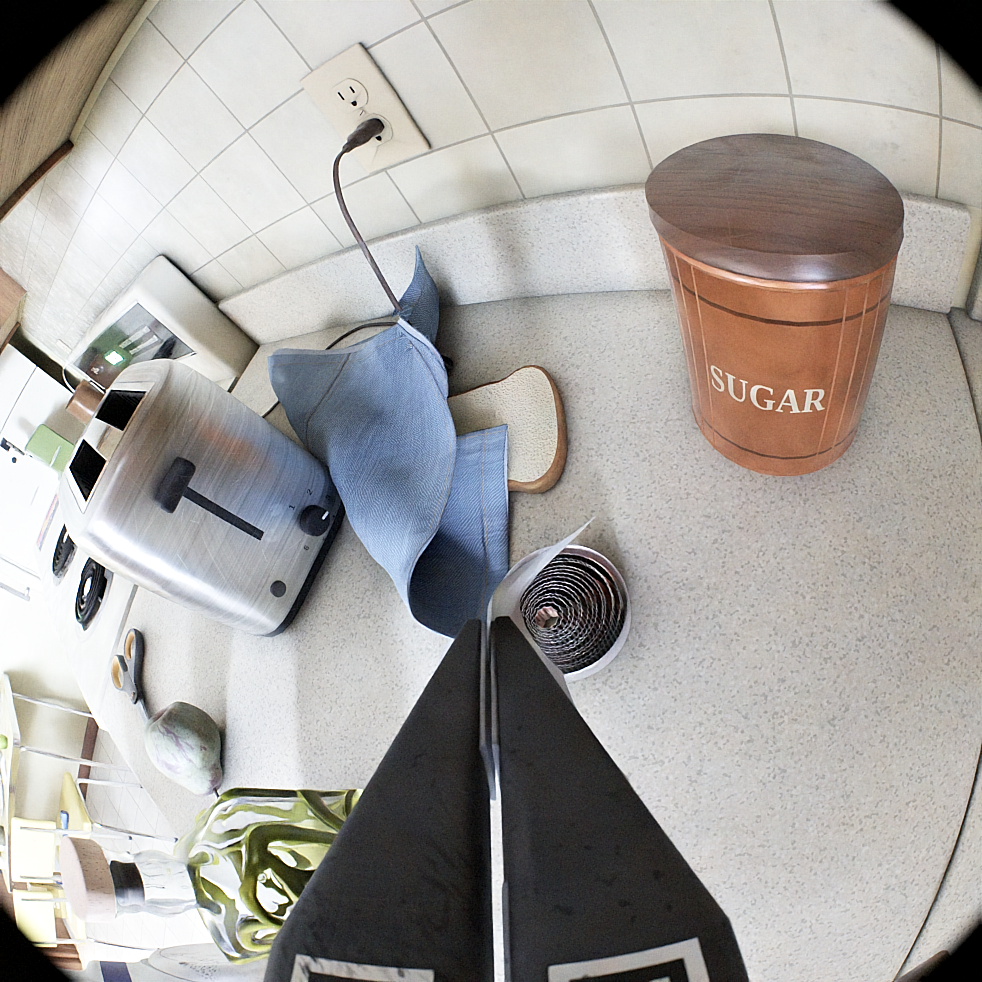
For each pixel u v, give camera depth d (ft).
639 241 1.058
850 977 0.330
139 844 4.799
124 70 0.680
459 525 1.067
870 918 0.386
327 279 1.562
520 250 1.220
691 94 0.666
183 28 0.589
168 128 0.958
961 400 0.687
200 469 0.887
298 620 1.198
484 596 0.984
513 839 0.188
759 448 0.794
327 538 1.214
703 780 0.662
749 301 0.525
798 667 0.677
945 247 0.618
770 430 0.733
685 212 0.516
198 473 0.885
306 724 1.038
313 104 0.895
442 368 1.059
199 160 1.107
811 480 0.804
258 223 1.392
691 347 0.743
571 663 0.788
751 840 0.573
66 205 1.318
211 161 1.113
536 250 1.203
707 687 0.735
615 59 0.648
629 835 0.178
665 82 0.662
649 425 1.018
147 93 0.798
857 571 0.692
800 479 0.815
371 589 1.138
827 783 0.560
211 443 0.900
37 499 3.630
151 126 0.940
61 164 1.048
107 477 0.762
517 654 0.336
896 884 0.396
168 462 0.826
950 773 0.443
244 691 1.172
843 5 0.304
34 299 2.368
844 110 0.524
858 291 0.440
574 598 0.850
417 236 1.270
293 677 1.120
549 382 1.138
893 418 0.762
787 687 0.671
